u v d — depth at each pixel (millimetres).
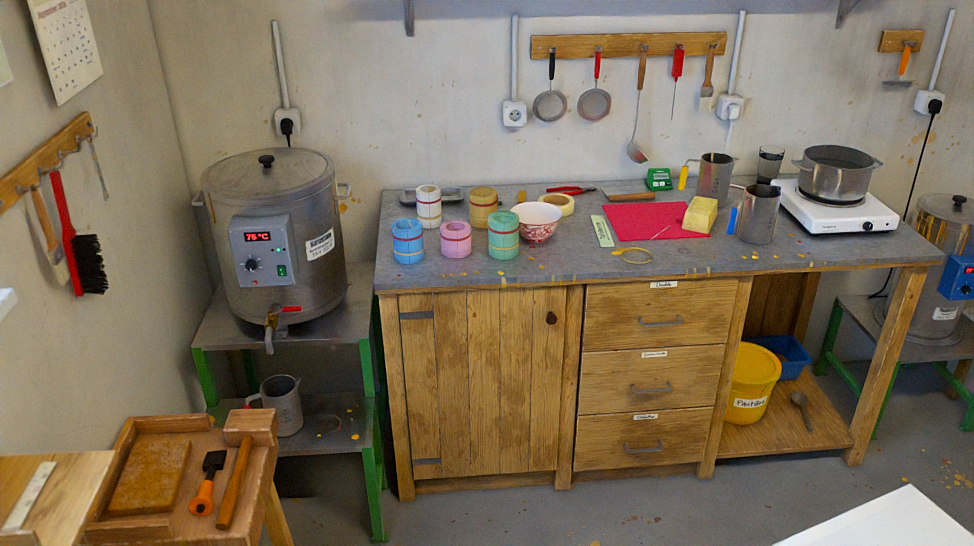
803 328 2779
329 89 2211
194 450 1676
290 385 2050
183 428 1721
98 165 1586
